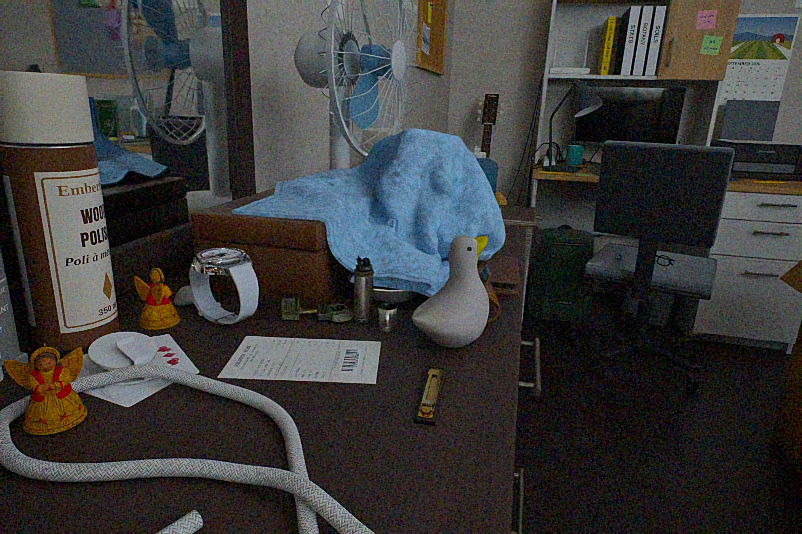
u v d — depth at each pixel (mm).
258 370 443
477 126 3081
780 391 2128
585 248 2595
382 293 579
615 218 1936
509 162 3097
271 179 1026
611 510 1465
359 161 1277
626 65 2570
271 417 373
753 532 1414
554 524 1407
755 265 2361
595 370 2232
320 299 579
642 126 2714
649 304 2224
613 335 2325
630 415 1917
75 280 445
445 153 669
